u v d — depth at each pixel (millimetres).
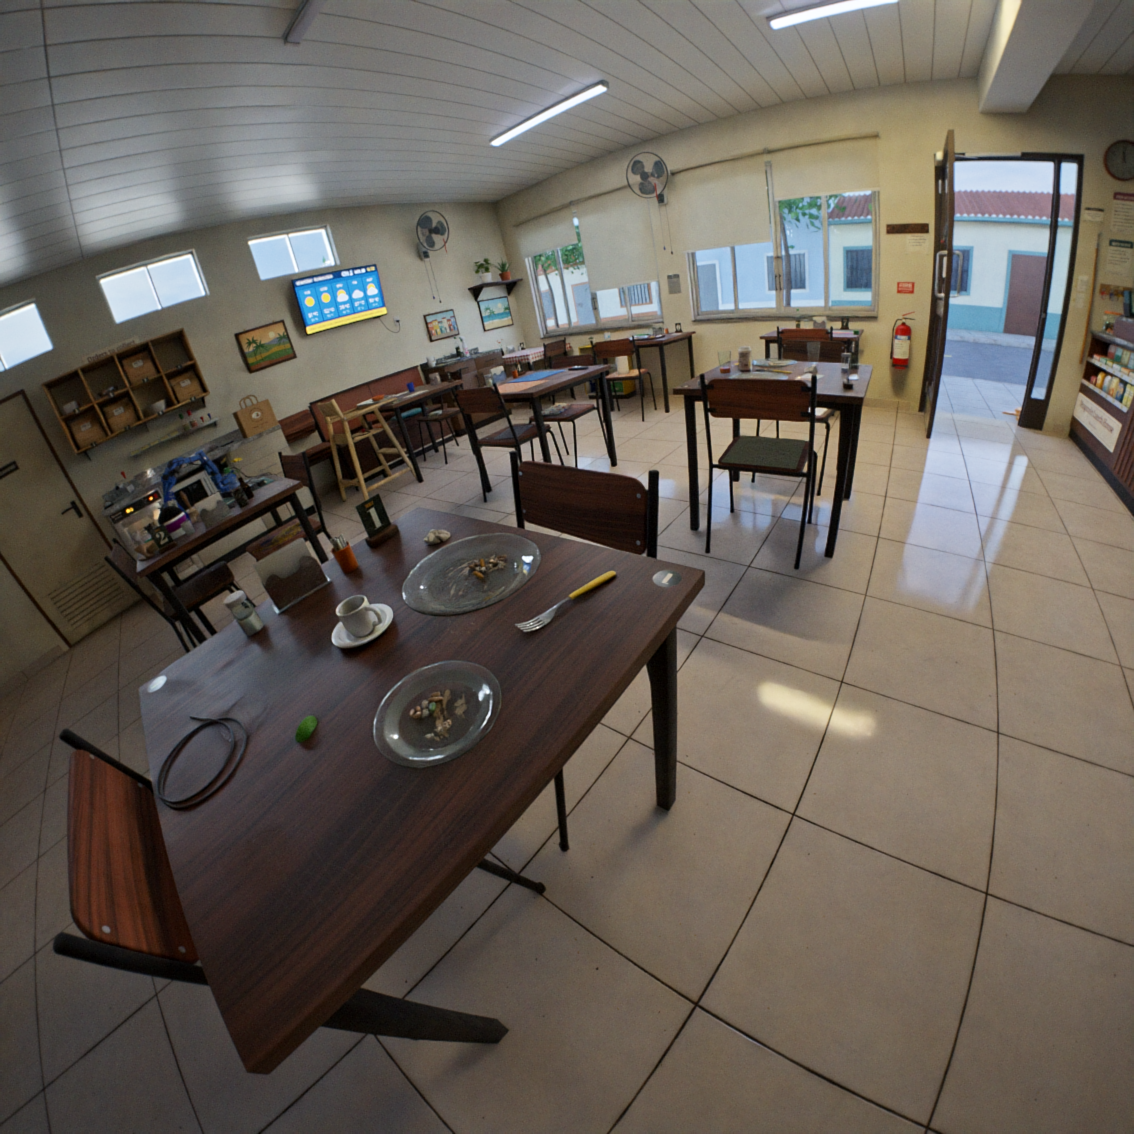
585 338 5172
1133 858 525
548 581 720
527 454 3853
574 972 772
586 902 902
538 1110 545
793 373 1775
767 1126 449
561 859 1005
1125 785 656
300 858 376
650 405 4612
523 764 441
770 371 1867
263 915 324
